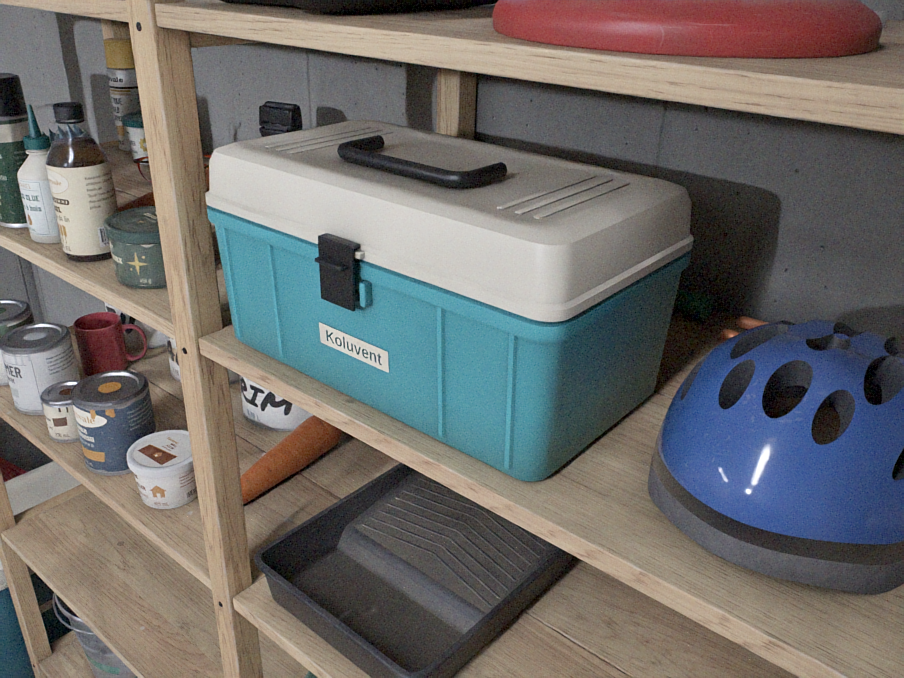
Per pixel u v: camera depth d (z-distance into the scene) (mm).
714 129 862
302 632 938
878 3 726
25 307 1435
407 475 1145
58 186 957
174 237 776
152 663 1356
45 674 1806
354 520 1075
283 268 709
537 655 916
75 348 1567
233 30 622
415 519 1069
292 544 1001
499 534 1036
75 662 1817
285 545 992
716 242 903
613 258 570
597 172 684
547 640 936
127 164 1440
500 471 627
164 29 695
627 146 936
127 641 1397
